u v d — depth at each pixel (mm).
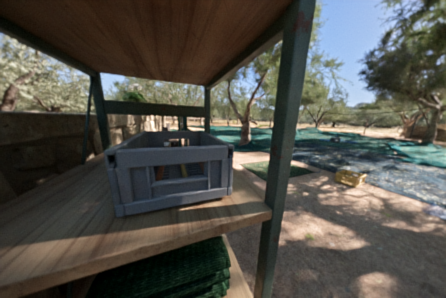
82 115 526
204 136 452
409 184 2413
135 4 206
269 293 320
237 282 441
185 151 227
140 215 231
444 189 2274
